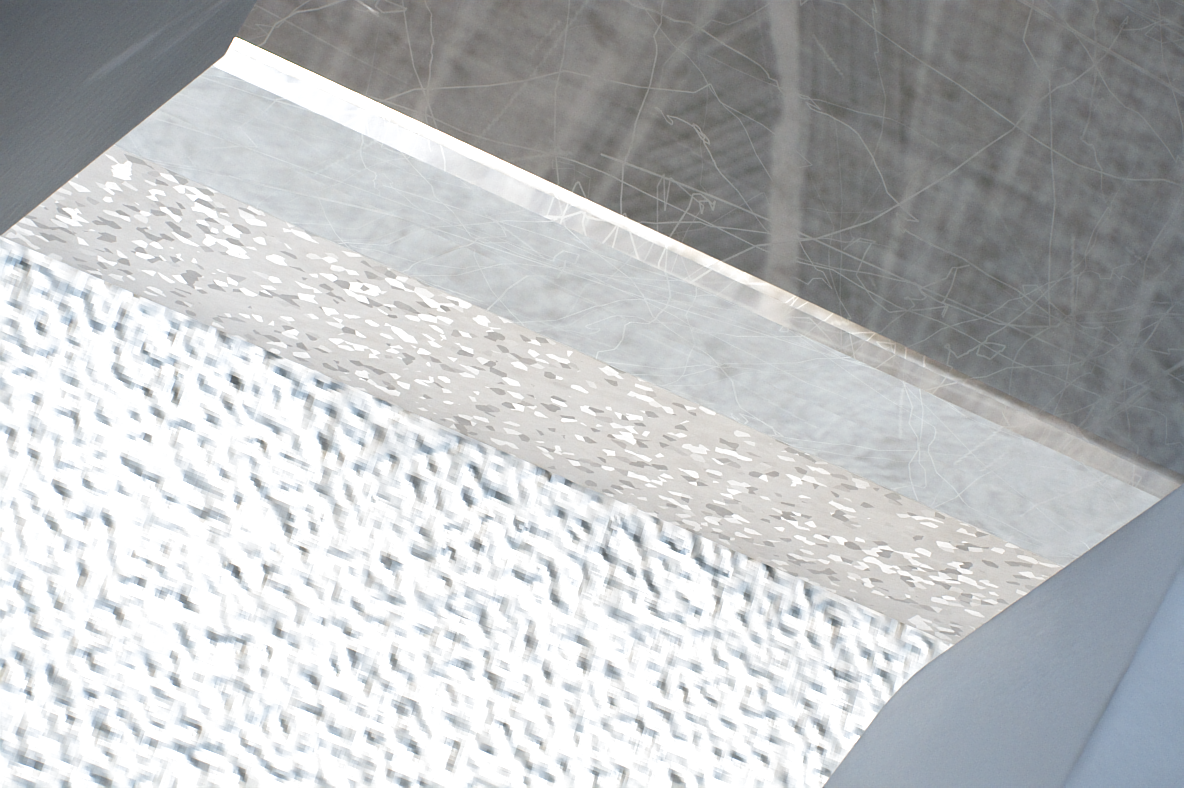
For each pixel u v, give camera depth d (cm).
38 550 38.2
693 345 33.0
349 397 40.6
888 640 43.1
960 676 8.4
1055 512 34.5
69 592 38.2
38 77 7.2
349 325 37.0
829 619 42.7
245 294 37.1
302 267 35.4
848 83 32.1
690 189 31.1
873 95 32.2
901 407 32.7
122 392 39.2
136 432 39.1
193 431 39.5
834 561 40.2
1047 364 32.4
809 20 32.1
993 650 8.3
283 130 30.6
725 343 32.6
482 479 41.1
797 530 39.4
